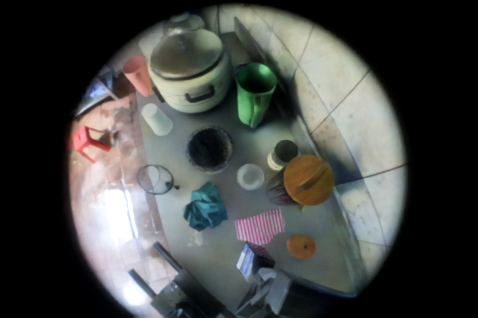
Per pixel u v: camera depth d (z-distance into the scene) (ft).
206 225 1.720
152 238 4.182
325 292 0.338
